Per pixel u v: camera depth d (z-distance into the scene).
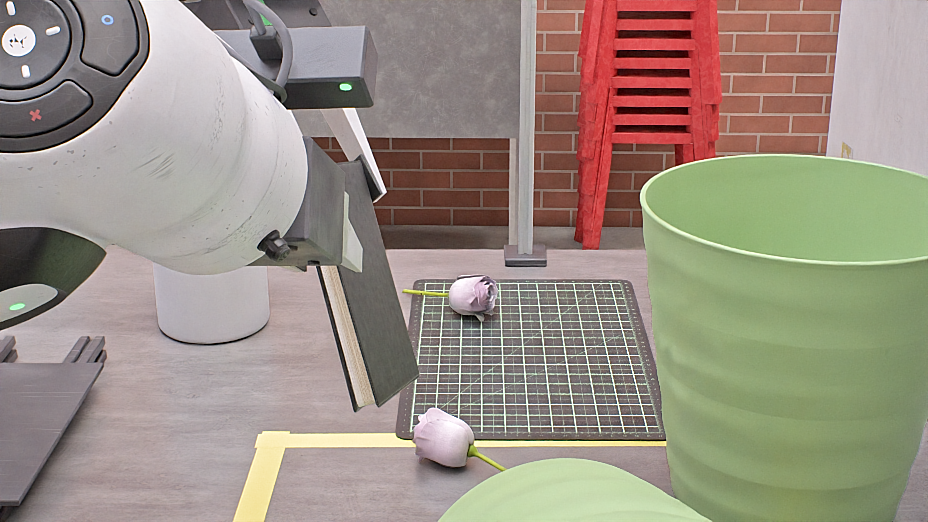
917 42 2.084
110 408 1.451
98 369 1.461
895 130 2.199
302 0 0.906
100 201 0.425
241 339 1.621
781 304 1.064
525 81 1.770
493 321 1.663
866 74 2.383
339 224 0.637
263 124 0.501
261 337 1.627
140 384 1.506
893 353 1.083
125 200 0.430
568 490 0.826
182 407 1.452
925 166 2.037
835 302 1.052
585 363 1.547
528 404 1.449
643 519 0.749
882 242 1.291
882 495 1.176
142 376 1.525
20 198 0.414
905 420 1.135
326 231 0.612
